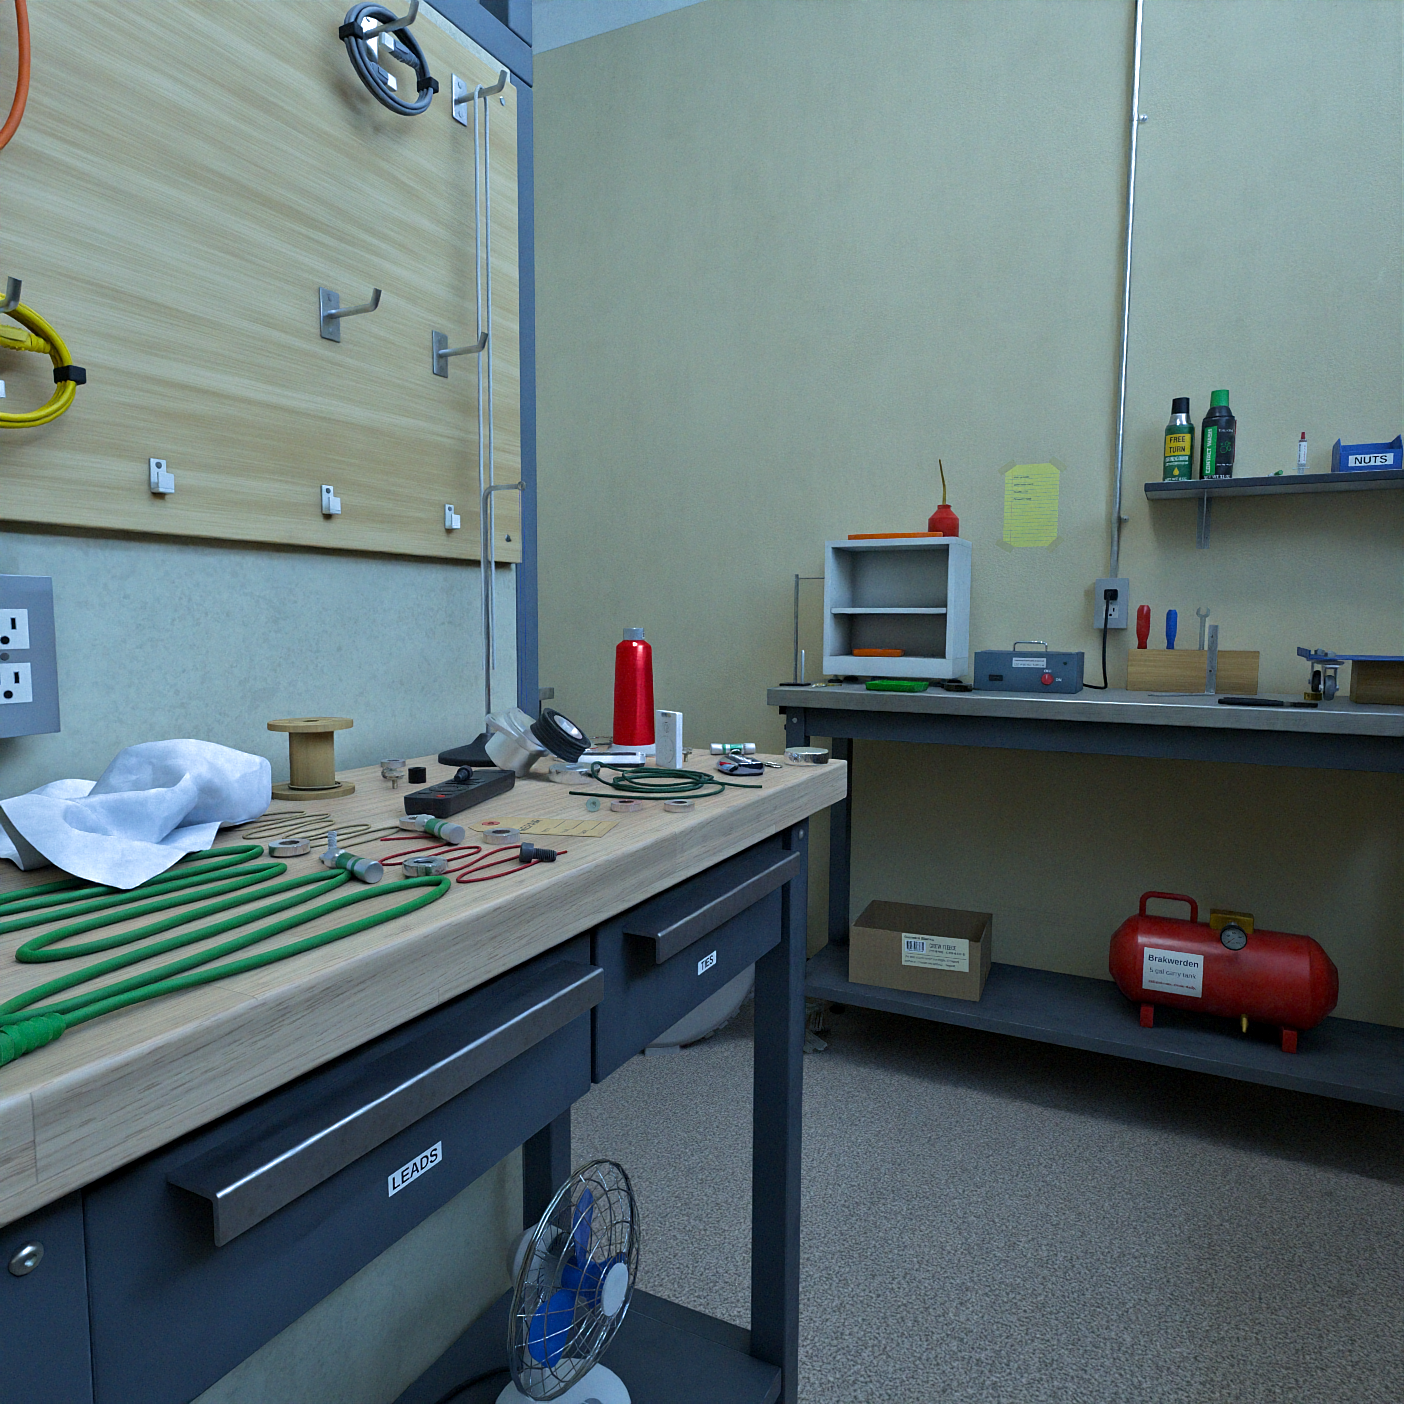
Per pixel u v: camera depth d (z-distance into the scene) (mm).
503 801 842
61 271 740
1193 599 2233
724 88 2652
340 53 965
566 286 2932
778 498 2676
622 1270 999
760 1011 1090
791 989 1073
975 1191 1798
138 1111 361
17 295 654
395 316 1046
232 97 861
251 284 887
